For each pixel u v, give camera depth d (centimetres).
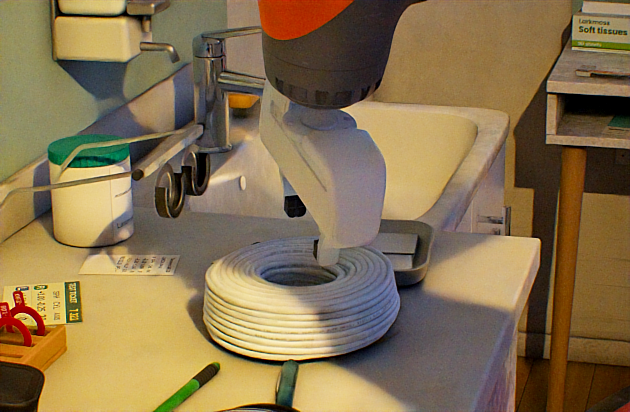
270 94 127.1
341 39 111.8
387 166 214.0
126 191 151.9
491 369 122.5
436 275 142.4
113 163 149.5
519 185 320.4
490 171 199.6
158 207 129.7
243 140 197.2
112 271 144.4
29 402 74.3
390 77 321.1
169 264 146.1
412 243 148.0
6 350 121.5
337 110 123.5
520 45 311.0
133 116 190.0
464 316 132.5
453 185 176.8
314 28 111.2
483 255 147.6
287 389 115.4
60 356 125.1
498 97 315.8
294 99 116.3
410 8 315.1
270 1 112.1
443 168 211.2
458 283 140.3
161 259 147.5
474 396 116.7
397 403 115.7
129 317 133.3
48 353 122.5
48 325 131.5
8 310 122.0
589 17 288.0
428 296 137.3
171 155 133.0
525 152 317.8
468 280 141.0
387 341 127.4
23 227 157.7
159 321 132.3
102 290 139.8
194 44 187.8
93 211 149.9
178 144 134.5
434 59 317.1
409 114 212.3
